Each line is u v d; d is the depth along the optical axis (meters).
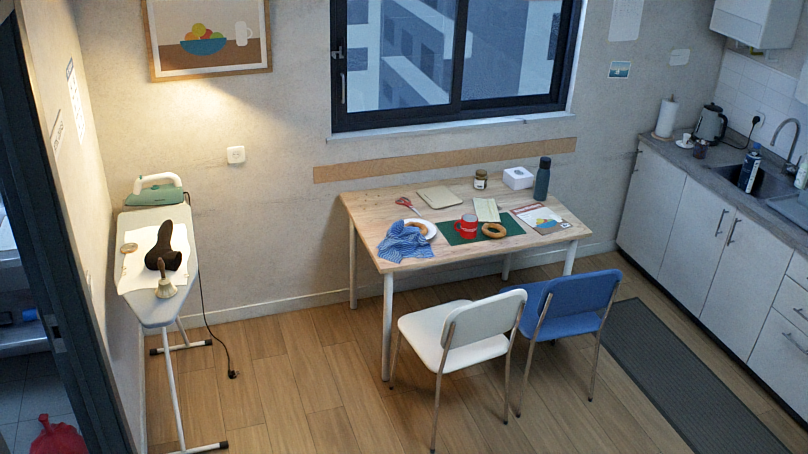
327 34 2.958
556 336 2.885
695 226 3.504
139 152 2.933
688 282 3.617
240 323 3.566
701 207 3.439
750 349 3.210
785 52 3.374
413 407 3.088
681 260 3.652
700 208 3.448
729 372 3.340
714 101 3.947
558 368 3.351
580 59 3.494
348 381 3.221
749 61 3.624
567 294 2.723
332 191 3.390
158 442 2.823
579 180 3.937
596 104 3.687
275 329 3.537
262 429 2.928
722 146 3.742
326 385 3.191
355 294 3.657
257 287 3.535
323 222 3.467
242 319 3.594
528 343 3.516
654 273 3.903
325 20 2.921
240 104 2.986
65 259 1.857
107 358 2.168
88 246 2.242
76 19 2.552
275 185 3.260
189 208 2.910
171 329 3.468
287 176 3.257
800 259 2.843
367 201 3.310
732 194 3.203
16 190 1.704
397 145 3.382
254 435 2.895
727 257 3.299
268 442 2.865
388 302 2.966
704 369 3.351
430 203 3.296
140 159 2.951
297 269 3.564
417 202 3.321
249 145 3.104
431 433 2.952
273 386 3.167
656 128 3.790
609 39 3.489
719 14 3.454
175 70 2.795
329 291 3.715
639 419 3.049
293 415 3.011
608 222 4.212
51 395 3.015
